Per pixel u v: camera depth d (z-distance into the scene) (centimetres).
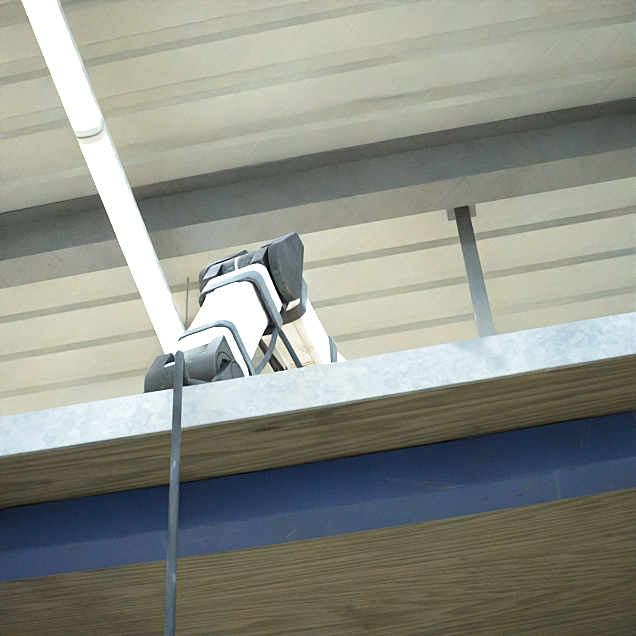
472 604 97.6
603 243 430.5
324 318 451.2
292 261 127.5
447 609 98.0
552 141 386.0
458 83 378.8
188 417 80.0
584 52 372.1
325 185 392.2
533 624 100.6
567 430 80.4
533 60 373.6
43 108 377.8
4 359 460.1
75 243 396.7
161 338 390.5
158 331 388.1
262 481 82.5
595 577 95.8
